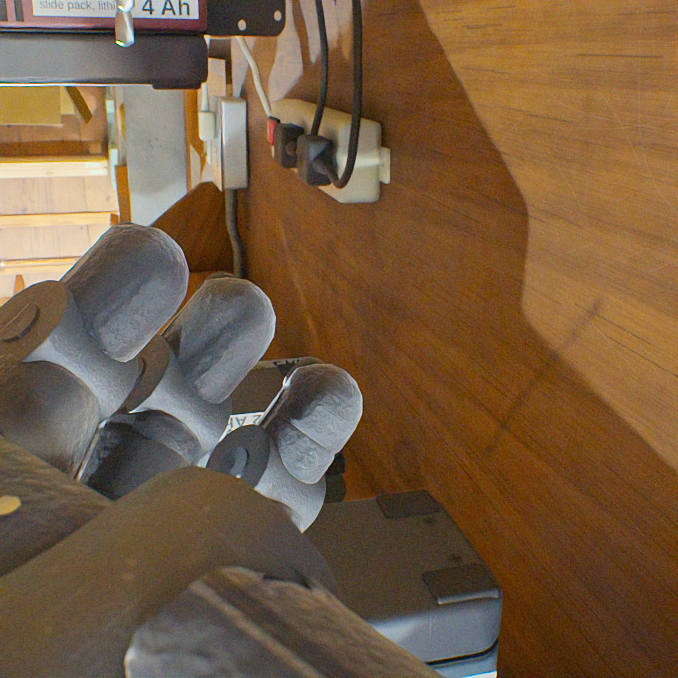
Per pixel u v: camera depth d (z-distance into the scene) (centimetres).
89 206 503.6
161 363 12.7
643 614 32.6
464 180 46.2
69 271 11.5
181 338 13.0
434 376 52.8
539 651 41.5
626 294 32.2
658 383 30.7
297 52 83.2
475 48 43.6
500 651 46.0
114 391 11.5
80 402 10.7
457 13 45.5
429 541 29.1
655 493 31.3
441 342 51.2
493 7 41.3
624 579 33.7
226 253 132.8
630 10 30.7
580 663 37.7
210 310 13.1
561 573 38.8
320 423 13.8
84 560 5.2
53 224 499.8
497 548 45.4
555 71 36.1
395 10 54.9
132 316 11.3
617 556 34.1
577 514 37.0
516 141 40.0
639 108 30.6
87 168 479.7
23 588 5.0
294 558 5.6
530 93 38.3
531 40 37.9
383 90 58.4
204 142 171.7
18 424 10.1
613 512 34.2
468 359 47.4
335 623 5.1
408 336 57.1
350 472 71.1
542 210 38.0
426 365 54.1
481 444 46.5
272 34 70.6
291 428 13.8
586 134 34.1
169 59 35.3
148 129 215.3
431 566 27.7
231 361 13.1
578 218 35.1
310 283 85.0
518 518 42.7
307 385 14.0
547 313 38.3
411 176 54.2
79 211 503.0
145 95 212.5
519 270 40.6
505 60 40.5
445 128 48.2
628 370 32.4
